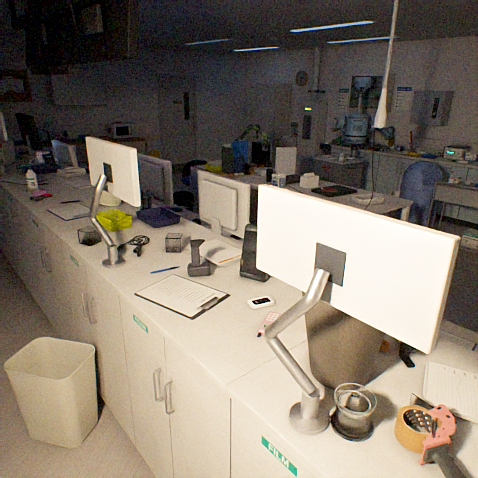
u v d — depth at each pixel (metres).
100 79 6.945
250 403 1.043
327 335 1.032
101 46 2.022
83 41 2.194
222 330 1.354
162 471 1.768
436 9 3.854
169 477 1.712
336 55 7.340
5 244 4.015
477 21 4.450
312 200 0.855
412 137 6.540
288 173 4.536
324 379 1.098
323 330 1.033
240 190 2.193
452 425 0.909
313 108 7.642
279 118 8.344
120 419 2.119
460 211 5.688
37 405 2.014
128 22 1.779
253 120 8.734
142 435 1.878
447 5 3.667
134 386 1.802
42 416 2.041
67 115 7.051
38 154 3.915
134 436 1.987
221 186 2.274
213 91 8.855
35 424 2.084
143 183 3.032
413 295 0.718
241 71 9.186
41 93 6.690
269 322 1.367
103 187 1.708
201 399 1.289
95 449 2.109
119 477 1.961
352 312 0.837
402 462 0.886
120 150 1.560
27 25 2.754
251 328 1.369
